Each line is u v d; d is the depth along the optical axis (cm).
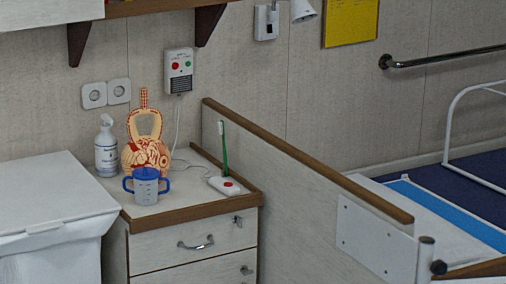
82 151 250.5
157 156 230.0
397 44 279.0
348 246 194.0
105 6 215.8
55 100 242.7
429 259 170.2
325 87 274.1
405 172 284.7
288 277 223.5
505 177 276.1
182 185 234.2
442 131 297.0
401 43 279.4
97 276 213.6
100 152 240.3
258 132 227.6
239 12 255.0
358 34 270.3
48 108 242.6
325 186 200.3
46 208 206.1
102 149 239.6
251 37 259.0
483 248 213.2
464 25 286.4
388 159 292.2
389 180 279.5
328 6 263.4
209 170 242.5
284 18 261.0
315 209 206.0
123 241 219.0
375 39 275.3
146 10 220.1
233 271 230.3
